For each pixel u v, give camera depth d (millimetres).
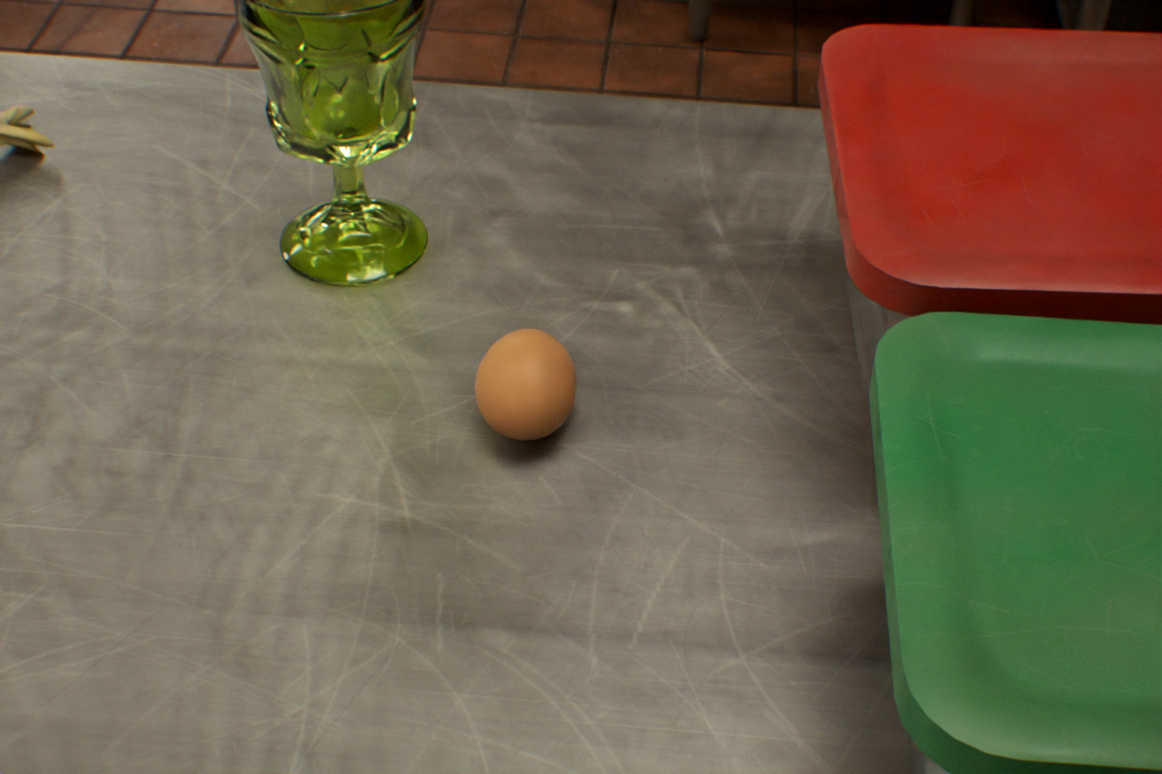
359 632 613
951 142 663
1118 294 588
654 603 629
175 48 2692
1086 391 550
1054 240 614
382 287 770
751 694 598
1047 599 479
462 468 681
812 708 594
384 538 650
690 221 818
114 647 604
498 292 770
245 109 882
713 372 732
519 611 624
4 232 792
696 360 738
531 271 783
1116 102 690
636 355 739
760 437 701
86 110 876
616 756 575
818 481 682
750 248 803
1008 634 469
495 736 580
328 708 587
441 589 631
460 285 773
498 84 2641
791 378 731
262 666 600
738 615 626
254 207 815
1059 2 2541
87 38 2706
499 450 690
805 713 592
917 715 448
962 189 638
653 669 605
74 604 619
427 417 703
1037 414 540
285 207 815
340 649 607
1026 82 700
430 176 840
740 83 2669
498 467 682
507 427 672
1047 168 651
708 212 825
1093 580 486
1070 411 542
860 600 634
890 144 659
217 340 737
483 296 767
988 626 471
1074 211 629
